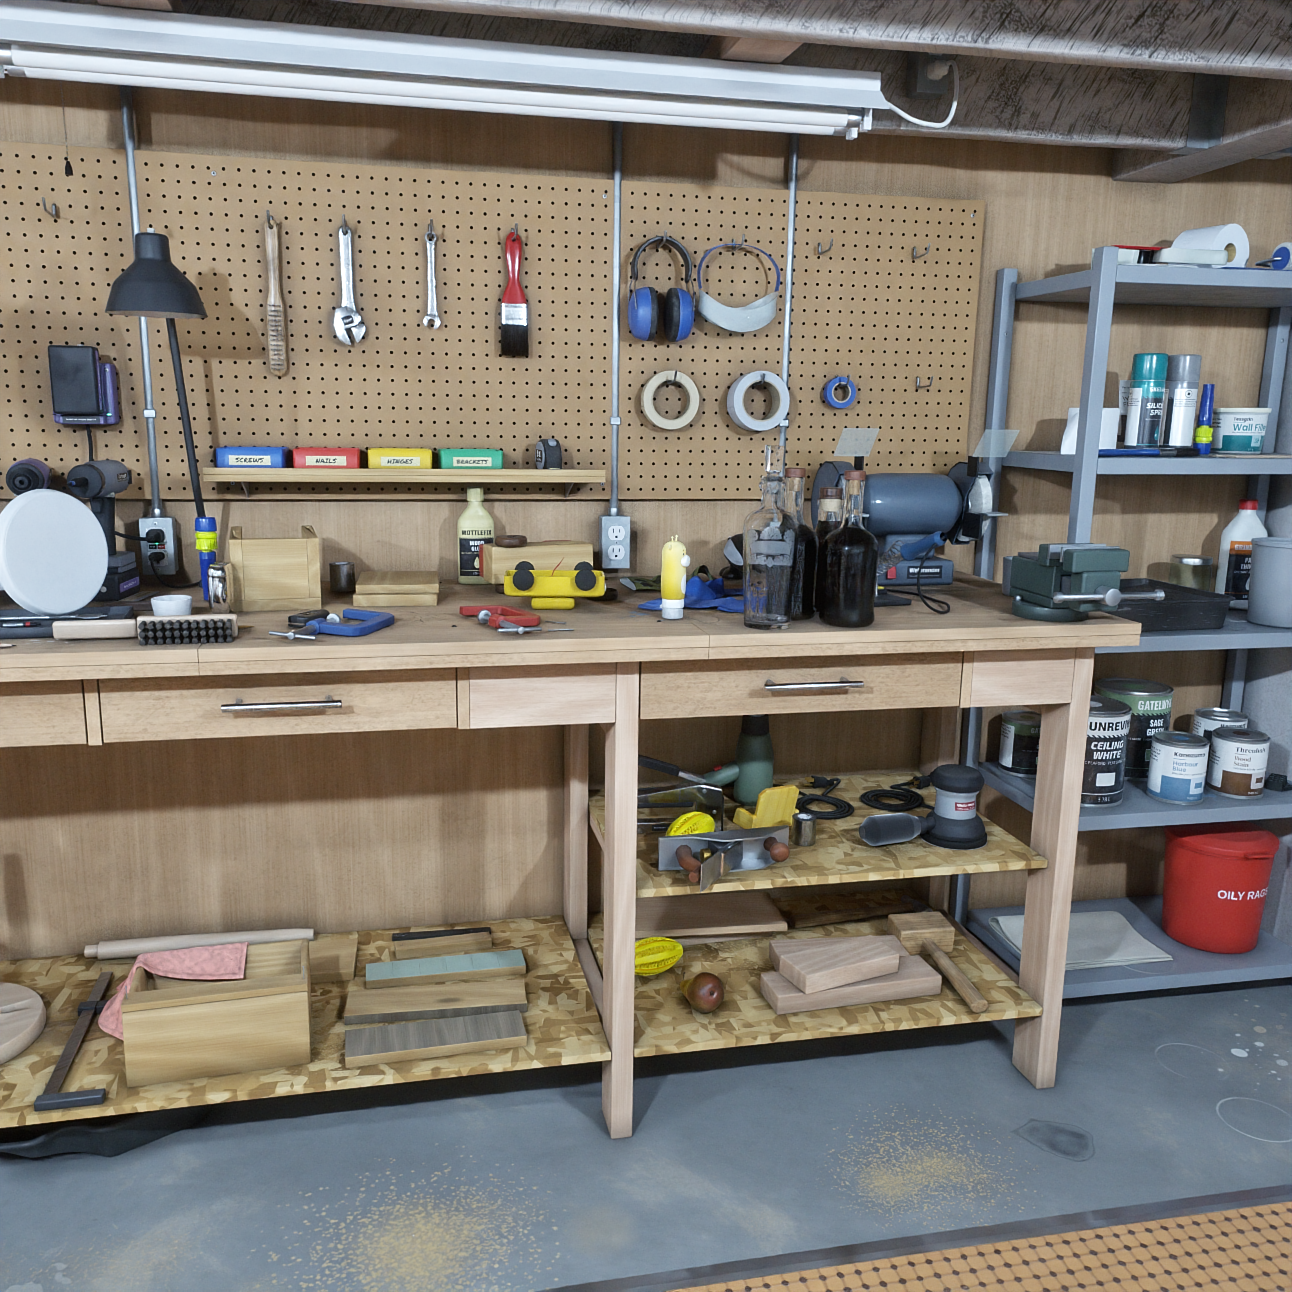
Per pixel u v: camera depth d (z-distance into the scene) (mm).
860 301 2344
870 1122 2064
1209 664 2726
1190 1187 1911
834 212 2297
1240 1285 1693
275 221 2086
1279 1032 2395
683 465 2335
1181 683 2720
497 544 2117
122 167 2019
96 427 2092
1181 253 2188
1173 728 2741
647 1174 1915
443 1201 1844
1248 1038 2369
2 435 2063
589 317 2237
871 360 2374
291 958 2074
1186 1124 2079
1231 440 2475
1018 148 2378
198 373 2110
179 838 2298
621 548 2317
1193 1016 2450
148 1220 1797
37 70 1574
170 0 1519
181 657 1613
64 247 2024
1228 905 2483
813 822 2148
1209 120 2139
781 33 1528
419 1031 1989
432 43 1609
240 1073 1894
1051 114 2079
